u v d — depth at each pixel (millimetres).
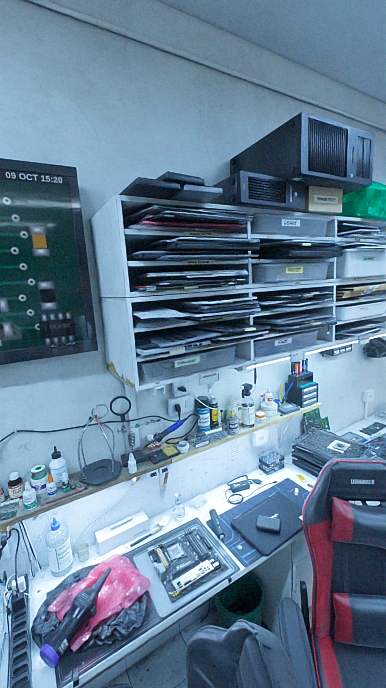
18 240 990
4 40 968
